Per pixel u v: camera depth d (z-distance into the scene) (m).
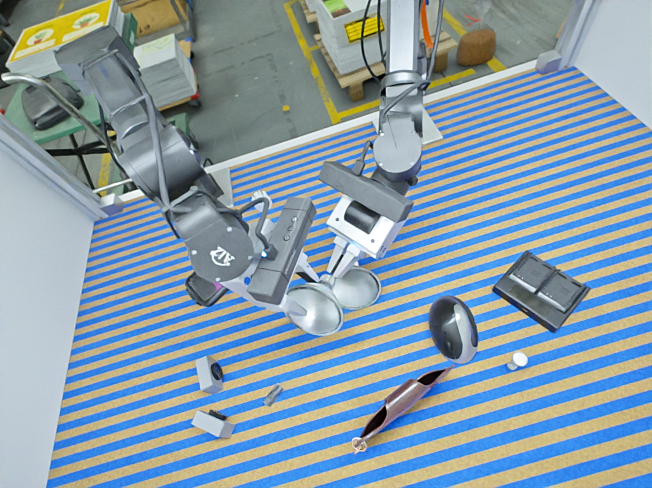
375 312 0.620
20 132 0.696
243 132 2.215
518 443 0.482
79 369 0.677
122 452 0.579
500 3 2.407
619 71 0.736
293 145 0.899
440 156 0.780
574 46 0.810
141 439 0.584
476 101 0.849
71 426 0.620
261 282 0.343
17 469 0.540
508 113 0.808
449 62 2.179
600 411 0.483
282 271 0.347
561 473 0.457
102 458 0.581
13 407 0.562
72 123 1.232
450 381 0.539
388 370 0.565
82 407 0.635
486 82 0.882
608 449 0.460
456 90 0.888
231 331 0.656
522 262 0.593
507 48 2.140
